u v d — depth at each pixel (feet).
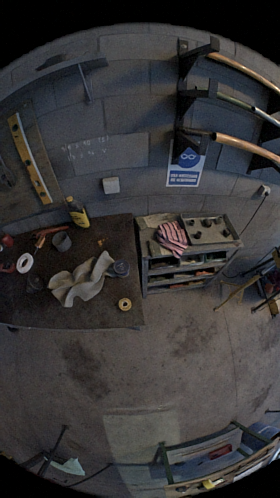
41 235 2.828
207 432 2.419
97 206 2.913
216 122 1.486
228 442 1.585
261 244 5.149
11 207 2.254
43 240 2.797
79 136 1.592
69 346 4.268
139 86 1.009
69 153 1.798
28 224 2.884
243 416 2.498
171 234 2.909
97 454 1.834
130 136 1.751
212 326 4.595
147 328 4.660
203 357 4.080
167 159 2.173
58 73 0.431
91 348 4.289
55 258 2.635
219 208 3.301
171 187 2.721
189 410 3.100
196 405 3.180
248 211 3.408
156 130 1.694
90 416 2.953
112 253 2.671
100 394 3.471
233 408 2.844
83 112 1.256
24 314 2.063
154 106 1.326
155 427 2.796
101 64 0.528
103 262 2.401
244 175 2.411
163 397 3.446
